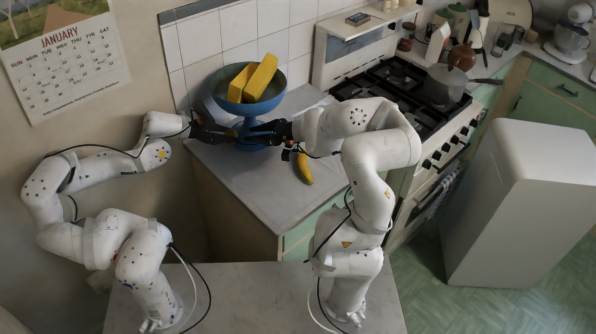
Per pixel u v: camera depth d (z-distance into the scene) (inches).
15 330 32.69
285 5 51.78
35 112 35.34
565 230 60.88
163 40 41.77
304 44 59.34
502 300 75.16
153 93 45.26
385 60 72.64
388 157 29.19
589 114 76.44
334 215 32.36
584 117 77.64
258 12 49.19
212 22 45.08
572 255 83.31
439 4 83.68
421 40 79.98
